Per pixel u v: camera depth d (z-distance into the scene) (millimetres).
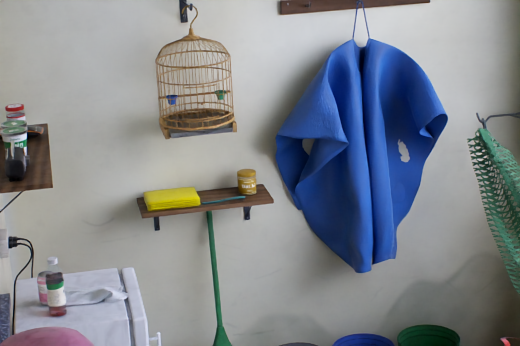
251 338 4999
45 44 4412
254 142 4721
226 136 4686
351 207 4716
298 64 4657
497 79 4869
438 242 5051
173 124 4490
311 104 4515
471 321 5214
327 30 4639
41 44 4409
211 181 4733
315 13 4606
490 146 4666
